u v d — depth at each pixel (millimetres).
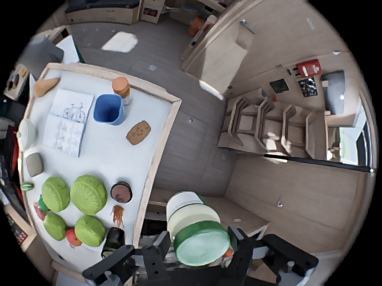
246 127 1235
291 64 469
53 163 175
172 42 1124
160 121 321
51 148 170
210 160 1502
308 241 320
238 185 1501
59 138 177
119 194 232
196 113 1365
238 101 1217
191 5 631
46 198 111
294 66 467
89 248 212
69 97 179
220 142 1476
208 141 1466
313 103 642
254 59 681
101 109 197
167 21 1013
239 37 518
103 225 255
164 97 300
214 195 1591
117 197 225
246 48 603
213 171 1539
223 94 1501
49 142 155
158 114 316
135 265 52
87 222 197
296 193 713
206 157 1471
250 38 478
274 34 314
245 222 843
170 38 1101
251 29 386
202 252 80
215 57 863
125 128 281
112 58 848
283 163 977
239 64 834
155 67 1094
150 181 302
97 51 722
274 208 878
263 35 384
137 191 306
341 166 198
